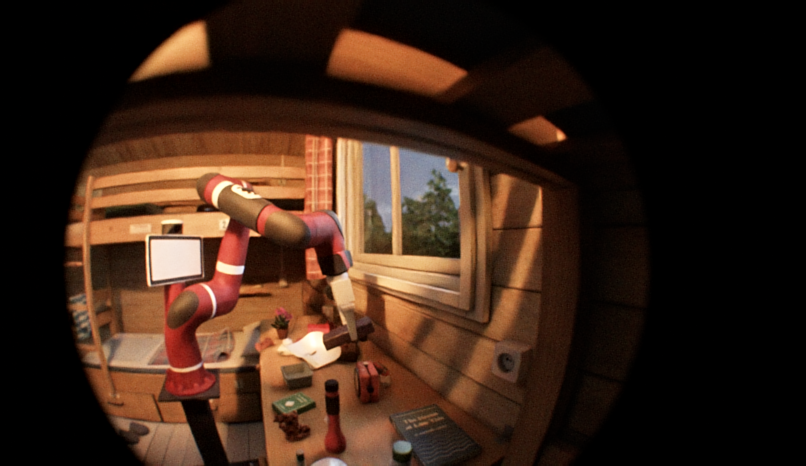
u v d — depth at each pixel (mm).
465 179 484
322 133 158
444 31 94
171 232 715
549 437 273
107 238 1028
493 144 166
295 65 108
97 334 966
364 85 126
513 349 385
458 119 152
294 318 1419
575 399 281
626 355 208
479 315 488
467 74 127
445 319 628
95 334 945
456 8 74
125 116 84
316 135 160
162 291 1926
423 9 79
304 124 142
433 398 607
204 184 664
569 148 187
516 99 126
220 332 1938
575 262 253
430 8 78
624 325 220
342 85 121
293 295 2399
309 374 714
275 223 564
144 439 956
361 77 147
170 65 99
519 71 97
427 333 702
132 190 1738
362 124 146
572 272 258
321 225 620
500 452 364
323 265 683
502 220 451
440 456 372
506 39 88
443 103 154
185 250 777
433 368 672
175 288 724
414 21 89
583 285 252
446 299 562
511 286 438
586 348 281
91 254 1581
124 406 1056
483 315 481
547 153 199
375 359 880
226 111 114
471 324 540
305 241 576
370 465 382
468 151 186
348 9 70
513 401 413
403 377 737
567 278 265
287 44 90
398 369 794
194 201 1955
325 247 665
